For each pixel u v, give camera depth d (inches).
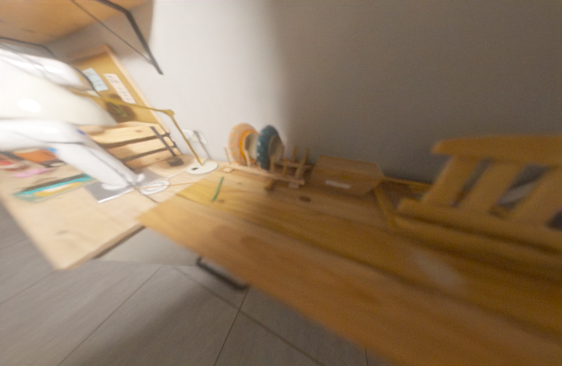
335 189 12.74
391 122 11.86
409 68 9.14
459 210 7.14
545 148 5.87
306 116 14.34
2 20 14.96
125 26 14.38
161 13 12.21
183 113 21.53
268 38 10.72
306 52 10.50
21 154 23.26
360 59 9.69
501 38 7.16
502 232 6.66
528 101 8.34
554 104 8.07
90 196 16.90
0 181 19.72
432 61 8.56
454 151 6.91
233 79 14.29
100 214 14.23
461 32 7.46
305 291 5.87
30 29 16.78
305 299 5.63
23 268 28.32
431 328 4.94
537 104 8.30
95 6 12.54
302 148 17.79
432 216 7.57
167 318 22.05
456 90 9.09
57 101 8.24
